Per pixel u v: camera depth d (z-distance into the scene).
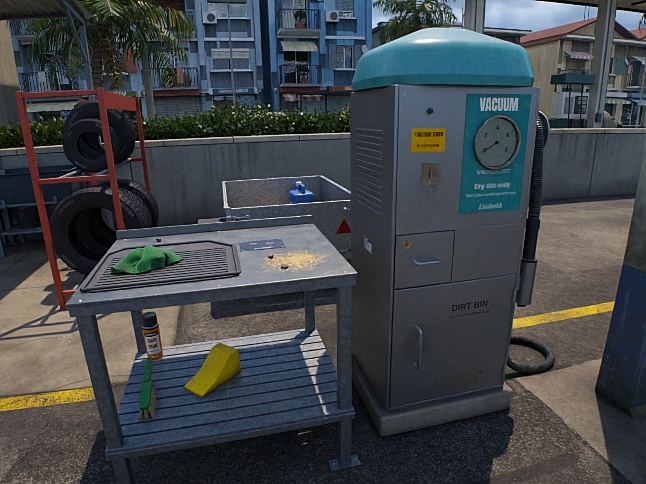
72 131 2.857
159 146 4.397
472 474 1.409
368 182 1.544
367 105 1.489
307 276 1.210
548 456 1.466
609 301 2.671
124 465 1.244
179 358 1.697
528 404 1.747
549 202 5.677
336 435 1.614
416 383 1.592
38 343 2.305
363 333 1.788
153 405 1.395
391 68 1.270
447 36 1.277
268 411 1.381
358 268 1.775
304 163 4.829
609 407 1.694
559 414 1.673
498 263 1.523
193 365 1.648
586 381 1.874
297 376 1.568
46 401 1.816
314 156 4.834
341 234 2.818
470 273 1.505
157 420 1.349
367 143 1.515
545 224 4.566
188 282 1.183
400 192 1.347
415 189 1.357
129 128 3.156
